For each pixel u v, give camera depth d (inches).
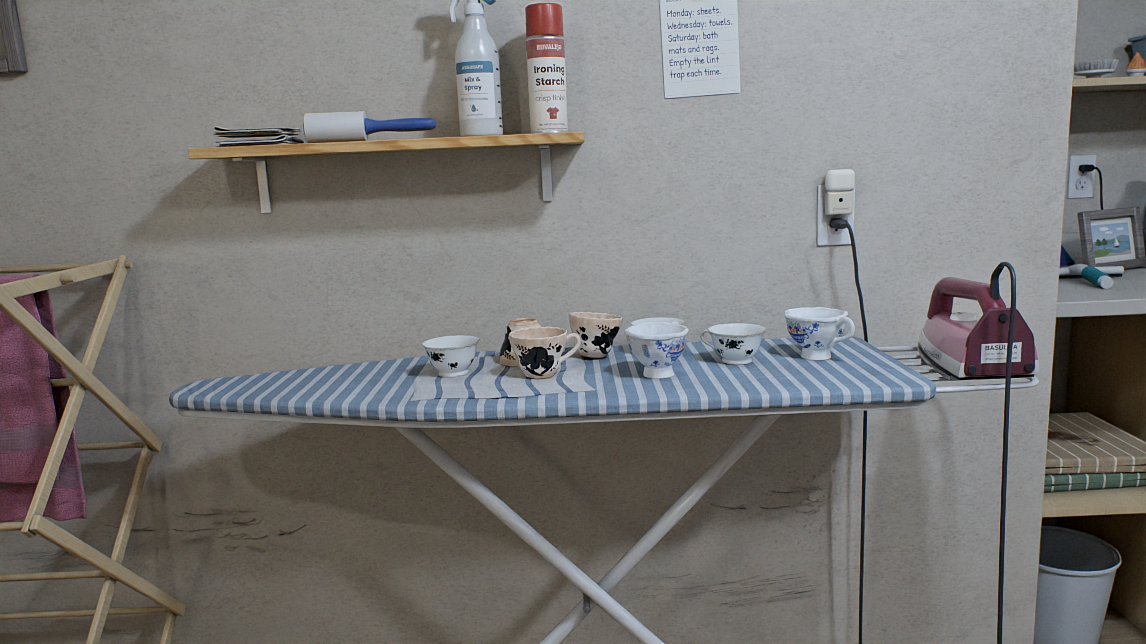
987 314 49.54
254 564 67.96
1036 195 62.83
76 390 54.89
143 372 64.82
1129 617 85.17
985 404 65.93
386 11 59.91
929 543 68.15
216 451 66.10
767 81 61.07
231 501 66.91
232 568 68.01
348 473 66.55
